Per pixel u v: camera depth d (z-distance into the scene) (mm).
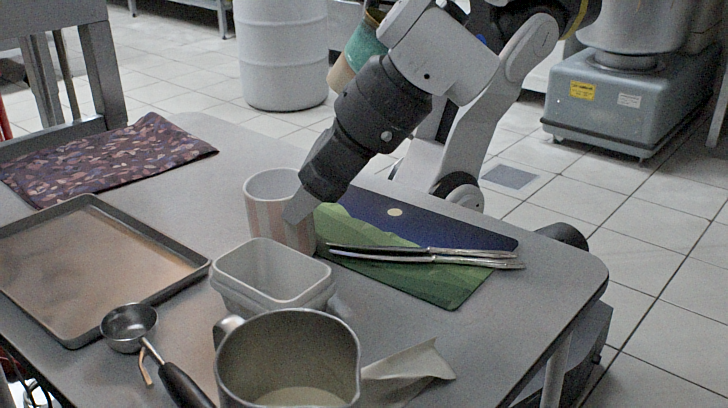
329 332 485
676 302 1900
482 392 610
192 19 5291
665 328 1797
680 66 2747
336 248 829
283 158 1087
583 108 2748
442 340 676
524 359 649
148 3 5893
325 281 666
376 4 917
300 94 3290
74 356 660
